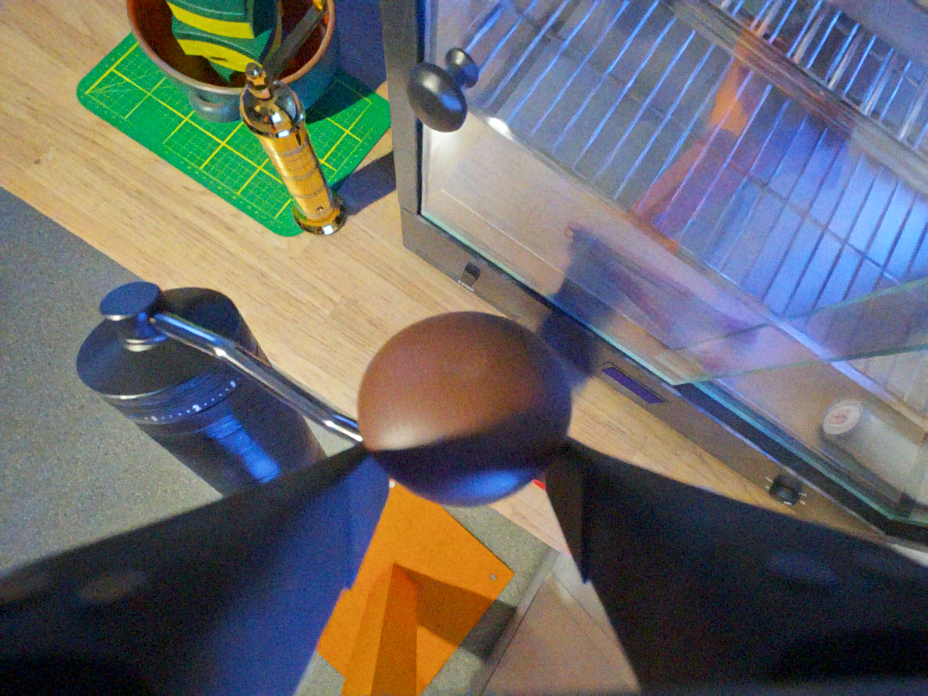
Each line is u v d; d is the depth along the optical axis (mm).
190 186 480
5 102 465
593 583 68
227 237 478
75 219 458
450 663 1280
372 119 521
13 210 1288
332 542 63
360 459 81
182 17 401
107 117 476
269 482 62
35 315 1255
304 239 490
